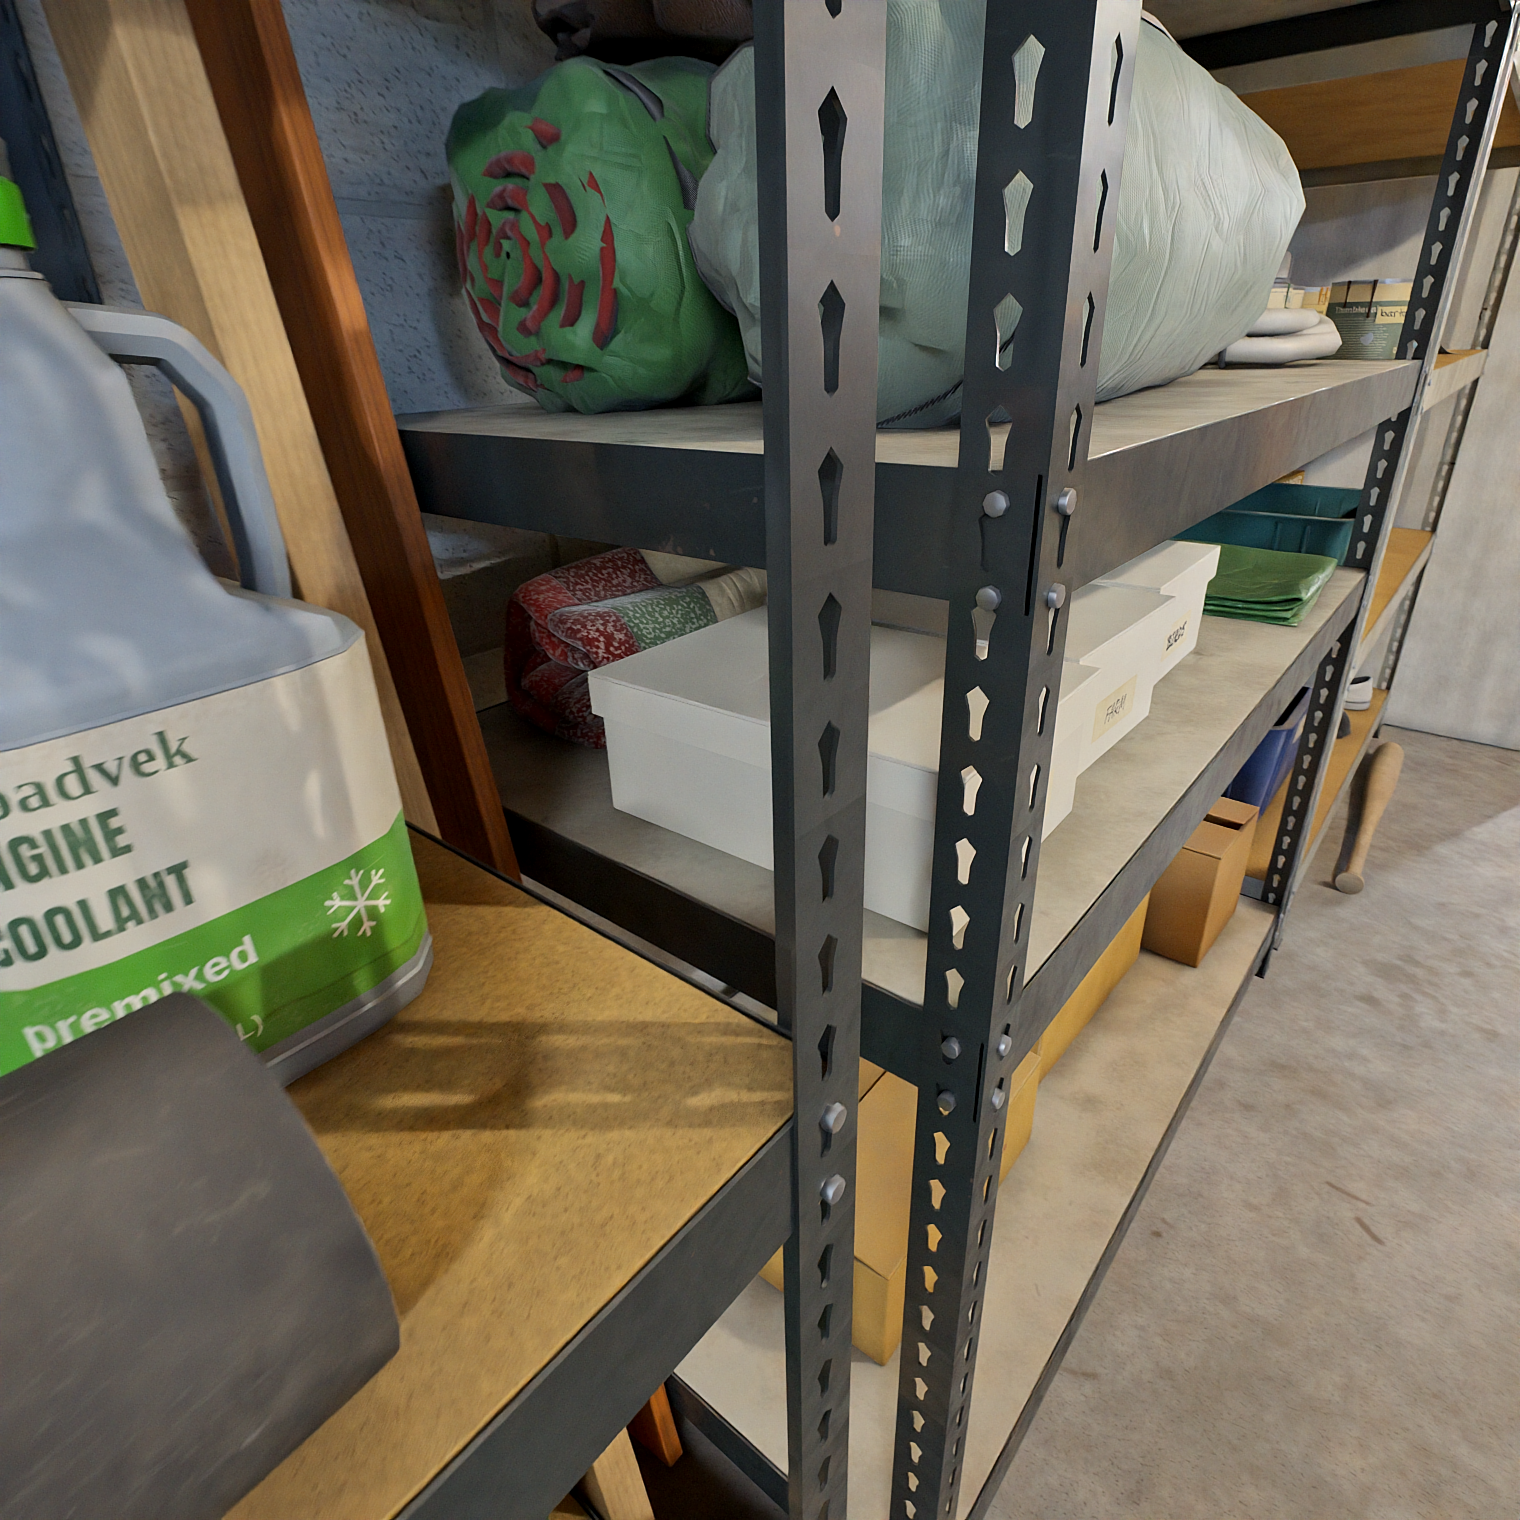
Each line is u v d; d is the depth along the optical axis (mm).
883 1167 922
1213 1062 1395
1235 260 640
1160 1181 1204
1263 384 787
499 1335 248
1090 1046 1257
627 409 701
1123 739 784
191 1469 171
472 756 659
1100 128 298
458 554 909
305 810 308
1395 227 2149
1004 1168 1049
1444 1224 1132
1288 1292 1060
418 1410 231
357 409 586
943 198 408
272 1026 318
